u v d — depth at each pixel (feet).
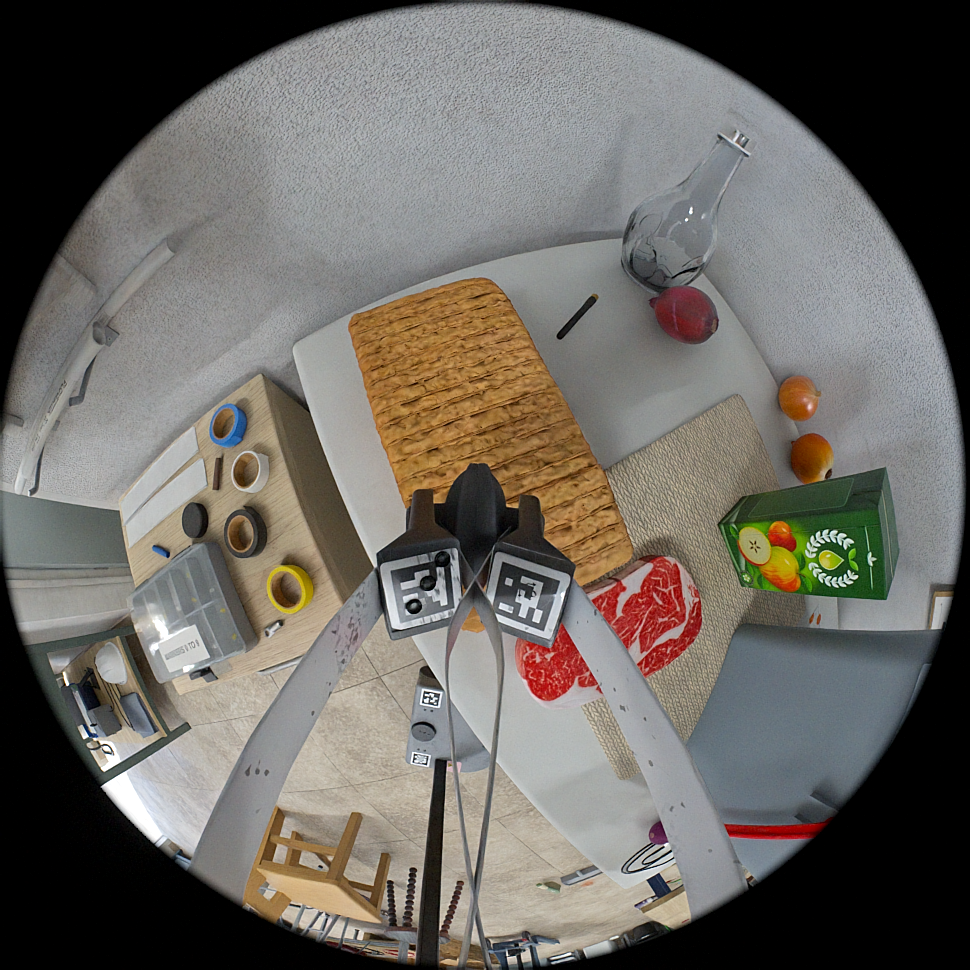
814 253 0.533
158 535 0.919
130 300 0.404
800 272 0.672
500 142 0.613
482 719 0.799
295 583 0.951
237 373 1.067
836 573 0.438
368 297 1.143
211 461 0.989
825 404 0.887
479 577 0.236
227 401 1.029
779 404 1.046
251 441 1.012
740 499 0.926
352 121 0.376
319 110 0.293
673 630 0.775
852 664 0.294
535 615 0.224
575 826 0.720
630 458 0.929
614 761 0.771
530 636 0.227
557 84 0.371
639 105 0.432
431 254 1.070
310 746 2.737
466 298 0.607
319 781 2.630
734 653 0.796
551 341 0.989
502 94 0.407
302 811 2.456
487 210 0.934
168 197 0.248
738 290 1.093
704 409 0.996
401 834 2.534
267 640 0.907
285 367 1.246
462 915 1.964
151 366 0.673
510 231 1.099
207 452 0.993
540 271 1.040
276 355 1.138
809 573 0.542
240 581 0.932
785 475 0.990
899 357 0.339
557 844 2.587
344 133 0.405
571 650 0.756
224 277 0.633
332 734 2.804
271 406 1.058
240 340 0.924
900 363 0.345
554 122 0.546
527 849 2.558
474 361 0.585
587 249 1.083
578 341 0.996
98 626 1.938
